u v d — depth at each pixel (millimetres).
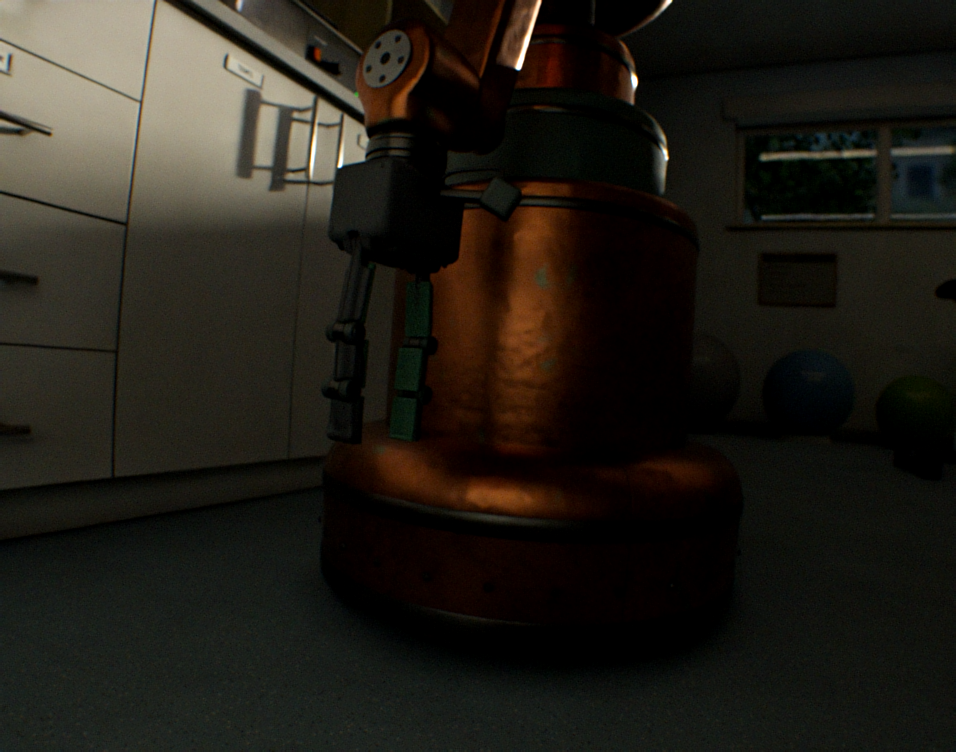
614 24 807
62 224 720
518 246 564
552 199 556
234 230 990
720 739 407
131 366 834
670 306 605
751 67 4534
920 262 4019
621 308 571
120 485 867
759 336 4552
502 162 613
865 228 4187
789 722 429
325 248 1210
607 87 653
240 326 1024
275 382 1114
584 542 495
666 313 601
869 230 4175
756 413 4563
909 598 727
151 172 831
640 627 512
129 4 761
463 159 645
